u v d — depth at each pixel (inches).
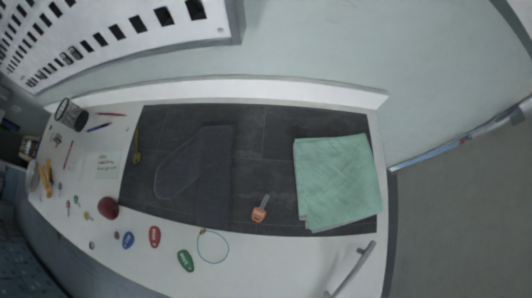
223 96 13.83
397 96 11.72
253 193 11.24
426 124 14.82
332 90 11.86
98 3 3.74
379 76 10.14
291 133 12.64
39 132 30.78
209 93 13.45
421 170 25.00
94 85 11.89
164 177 11.45
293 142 12.40
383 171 11.49
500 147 8.42
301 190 10.99
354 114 13.14
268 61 10.54
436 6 3.95
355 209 10.29
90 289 30.70
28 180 10.28
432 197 20.92
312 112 13.23
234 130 12.59
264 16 7.29
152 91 12.98
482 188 10.86
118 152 12.53
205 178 11.41
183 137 12.76
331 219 10.22
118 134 13.22
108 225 10.23
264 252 9.93
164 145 12.58
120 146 12.76
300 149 11.78
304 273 9.32
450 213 16.00
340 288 7.74
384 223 10.13
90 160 12.34
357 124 12.82
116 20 4.99
